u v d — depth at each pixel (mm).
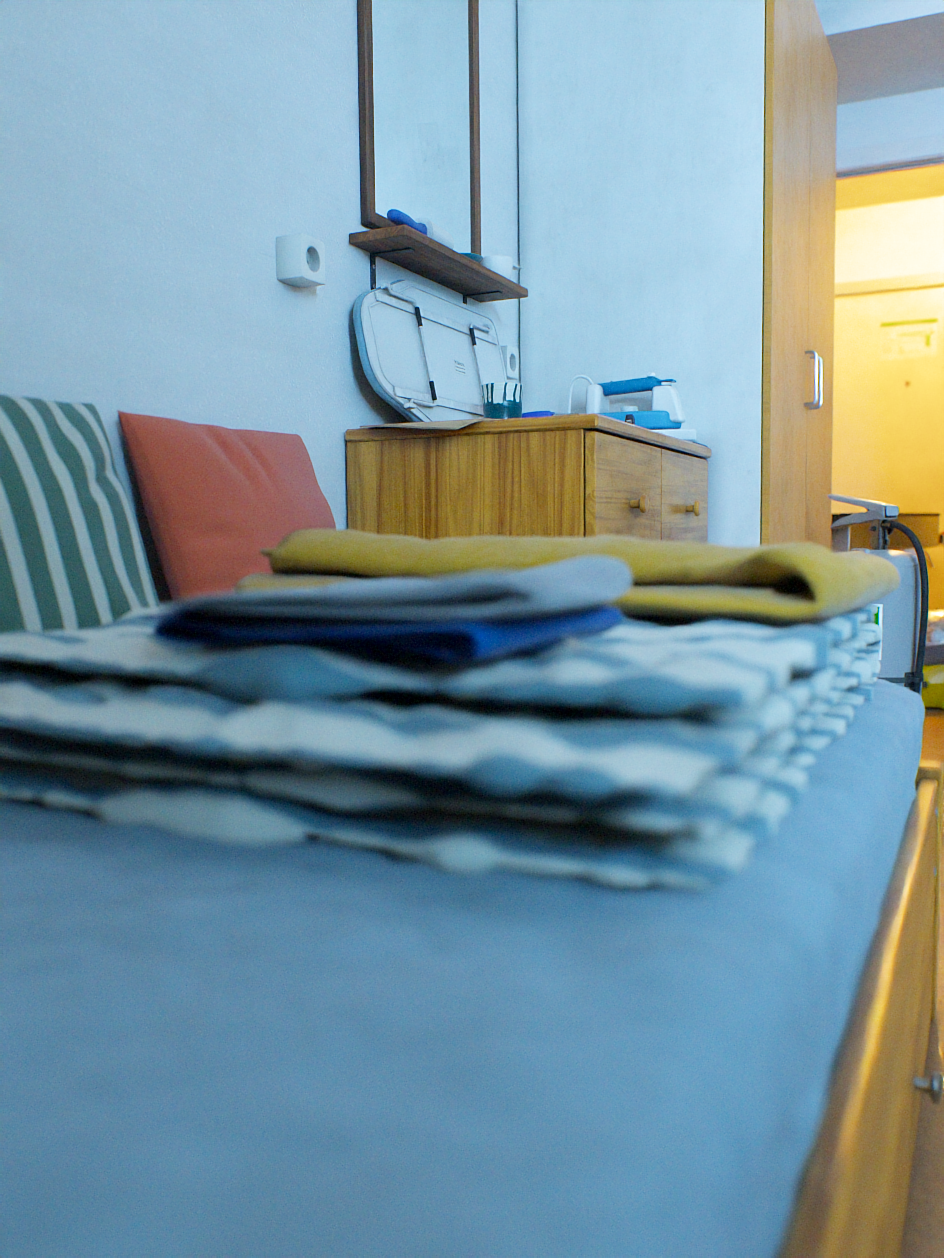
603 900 576
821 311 2940
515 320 2540
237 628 759
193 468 1395
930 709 4084
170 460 1377
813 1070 593
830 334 3110
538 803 617
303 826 678
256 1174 330
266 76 1659
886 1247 805
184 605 729
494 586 646
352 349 1902
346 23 1856
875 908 892
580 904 569
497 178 2429
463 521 1788
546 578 652
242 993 458
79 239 1330
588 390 2341
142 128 1423
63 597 1117
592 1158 336
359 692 738
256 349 1655
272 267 1686
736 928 535
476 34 2268
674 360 2389
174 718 704
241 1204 314
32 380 1272
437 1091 377
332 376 1847
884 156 3906
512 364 2438
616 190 2415
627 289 2422
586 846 635
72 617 1122
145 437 1370
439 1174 326
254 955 505
